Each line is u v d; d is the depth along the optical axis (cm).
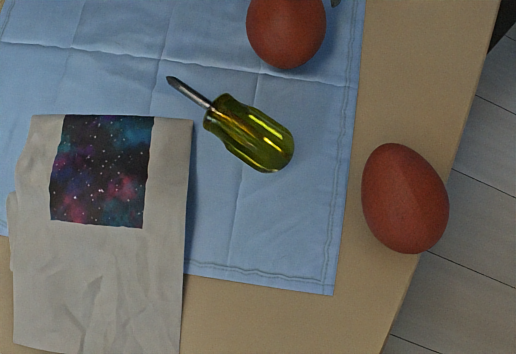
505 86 123.6
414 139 41.6
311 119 41.6
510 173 118.5
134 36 42.8
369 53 43.2
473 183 117.6
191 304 38.2
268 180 40.4
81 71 42.0
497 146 119.9
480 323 110.3
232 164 40.6
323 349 37.7
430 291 111.7
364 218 40.1
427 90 42.7
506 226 115.5
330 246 39.4
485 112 121.8
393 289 38.9
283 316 38.2
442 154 41.4
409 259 39.4
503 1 61.2
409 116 42.1
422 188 34.5
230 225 39.5
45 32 42.7
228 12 43.6
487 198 116.9
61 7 43.3
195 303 38.2
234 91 42.0
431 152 41.4
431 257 113.4
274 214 39.8
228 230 39.4
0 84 41.5
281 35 37.4
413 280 112.2
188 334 37.6
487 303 111.3
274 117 41.6
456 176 117.9
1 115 40.9
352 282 38.9
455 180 117.6
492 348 109.0
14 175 39.8
